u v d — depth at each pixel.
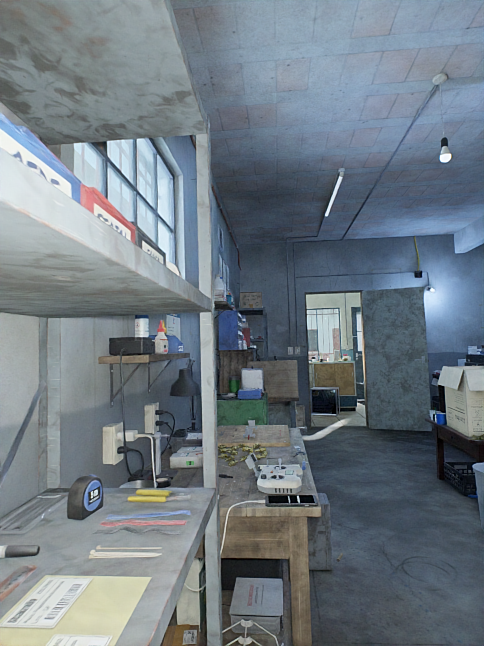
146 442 1.709
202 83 2.568
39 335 0.947
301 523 1.231
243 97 2.724
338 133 3.223
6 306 0.713
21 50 0.688
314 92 2.692
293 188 4.318
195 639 1.369
